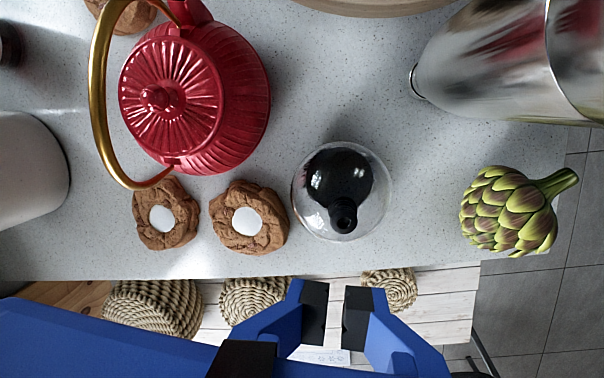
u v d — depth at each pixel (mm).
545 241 225
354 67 278
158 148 239
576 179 224
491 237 250
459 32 118
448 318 521
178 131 232
